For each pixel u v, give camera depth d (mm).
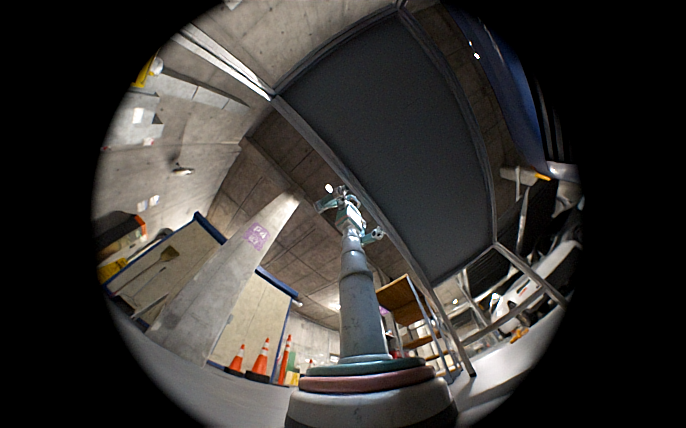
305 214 5707
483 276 3180
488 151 4117
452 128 451
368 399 120
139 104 523
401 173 564
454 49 2331
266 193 5272
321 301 8730
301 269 7212
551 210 2026
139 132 750
